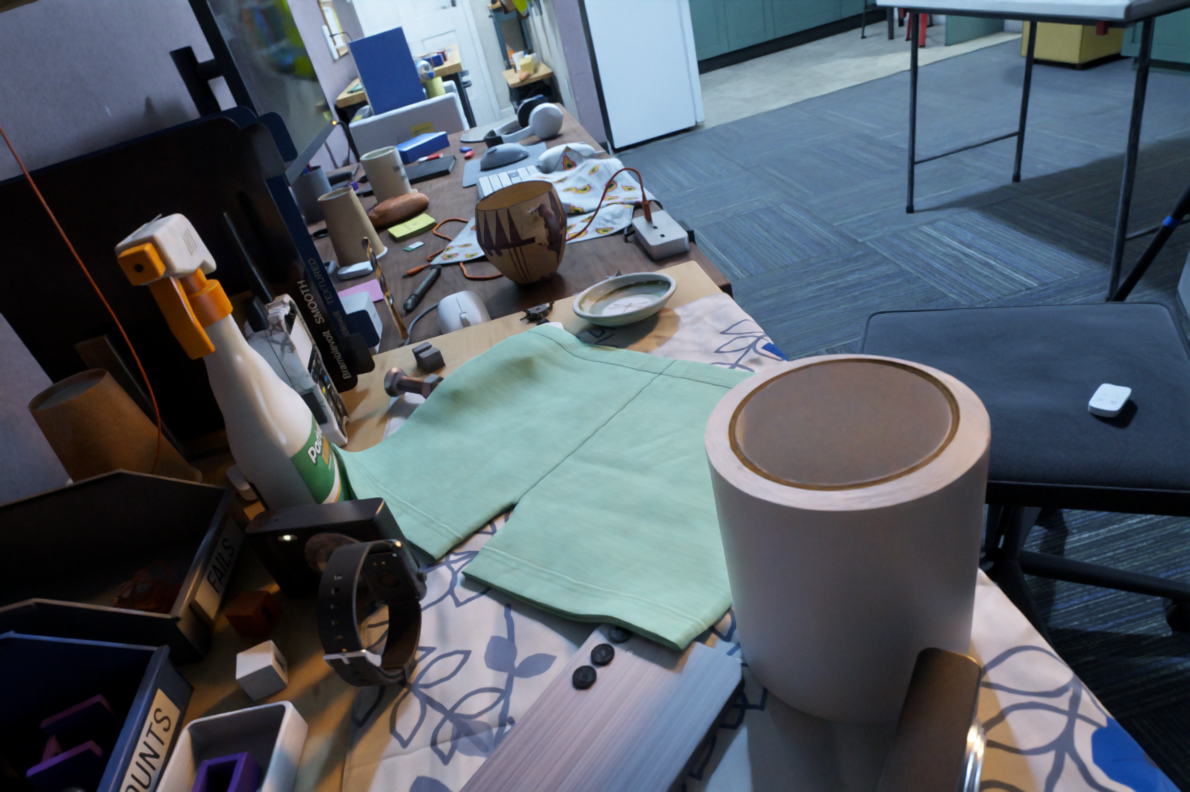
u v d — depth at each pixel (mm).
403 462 554
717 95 5062
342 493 509
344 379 659
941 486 234
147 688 374
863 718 299
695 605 367
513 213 883
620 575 400
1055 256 2153
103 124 981
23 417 683
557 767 311
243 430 451
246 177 557
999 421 923
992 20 4551
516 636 391
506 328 725
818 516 241
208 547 468
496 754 323
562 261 1012
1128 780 258
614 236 1042
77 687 402
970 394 268
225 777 352
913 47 2331
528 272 931
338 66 2887
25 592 542
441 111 2208
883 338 1165
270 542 436
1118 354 975
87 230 560
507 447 534
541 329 645
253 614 432
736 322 608
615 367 591
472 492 499
